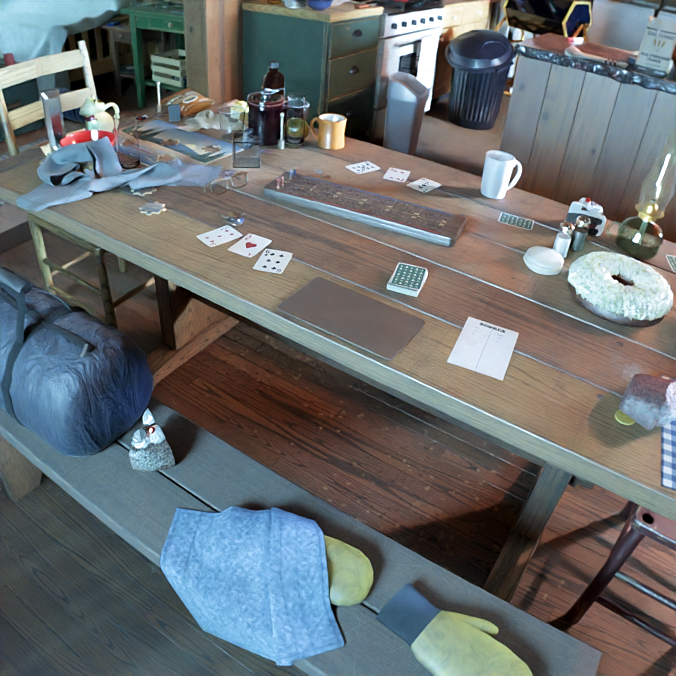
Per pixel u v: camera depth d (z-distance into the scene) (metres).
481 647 0.866
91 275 2.503
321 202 1.411
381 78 3.712
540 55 2.626
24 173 1.539
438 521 1.628
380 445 1.845
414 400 1.612
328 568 0.970
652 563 1.527
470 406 0.926
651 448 0.865
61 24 4.061
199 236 1.294
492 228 1.417
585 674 0.870
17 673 1.201
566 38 3.003
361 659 0.886
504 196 1.577
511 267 1.273
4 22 4.515
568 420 0.908
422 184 1.596
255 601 0.939
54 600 1.353
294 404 1.966
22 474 1.549
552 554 1.549
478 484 1.739
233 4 3.235
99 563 1.449
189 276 1.174
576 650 0.903
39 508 1.563
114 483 1.127
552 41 2.853
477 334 1.072
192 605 1.009
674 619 1.390
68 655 1.249
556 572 1.504
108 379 1.104
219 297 1.152
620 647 1.332
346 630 0.924
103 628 1.311
